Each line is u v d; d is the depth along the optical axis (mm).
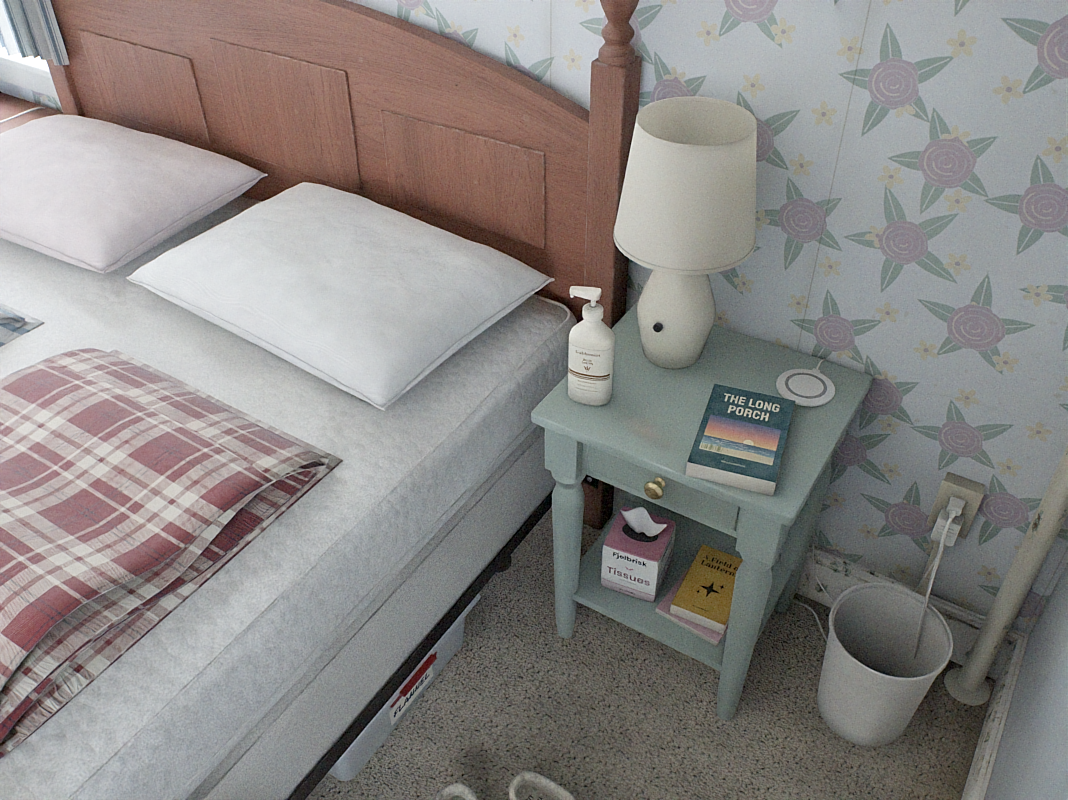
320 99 1951
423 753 1791
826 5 1386
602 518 2199
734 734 1814
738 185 1421
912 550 1855
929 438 1695
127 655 1220
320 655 1438
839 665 1702
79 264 1864
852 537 1920
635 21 1561
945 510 1709
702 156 1378
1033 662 1615
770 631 1996
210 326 1779
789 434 1546
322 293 1619
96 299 1857
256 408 1592
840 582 1984
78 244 1835
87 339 1756
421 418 1582
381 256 1687
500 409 1669
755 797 1718
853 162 1493
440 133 1825
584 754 1786
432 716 1851
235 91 2079
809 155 1526
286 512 1412
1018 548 1720
